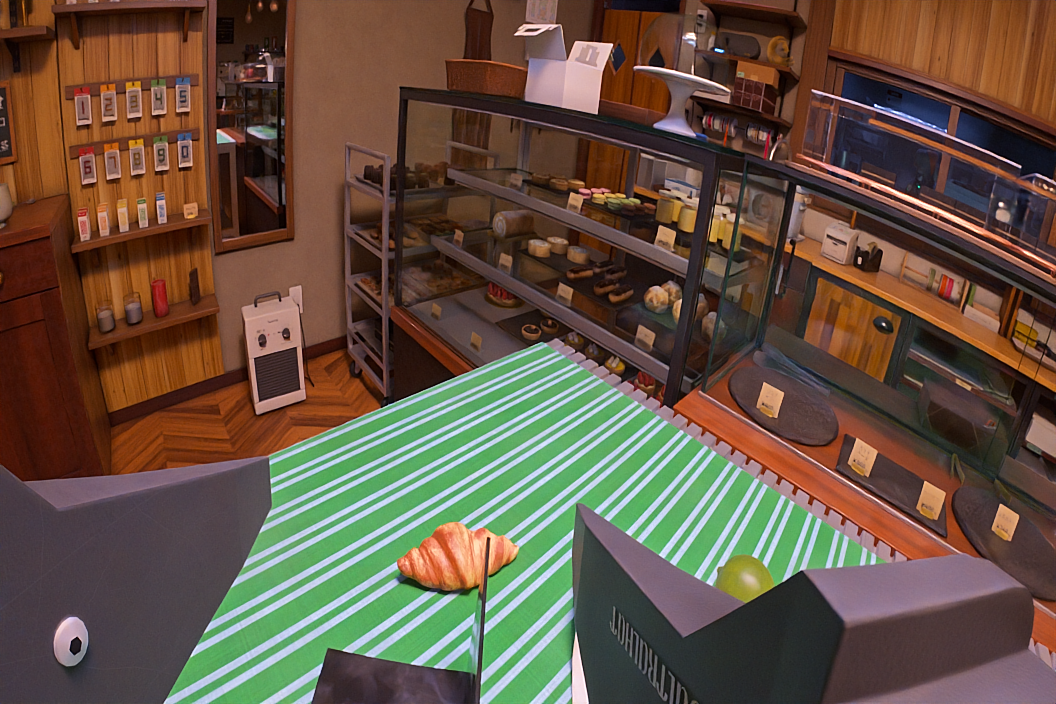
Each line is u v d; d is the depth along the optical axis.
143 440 1.590
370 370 2.141
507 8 2.674
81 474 1.180
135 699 0.054
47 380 1.036
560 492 0.616
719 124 2.665
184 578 0.069
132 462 1.477
